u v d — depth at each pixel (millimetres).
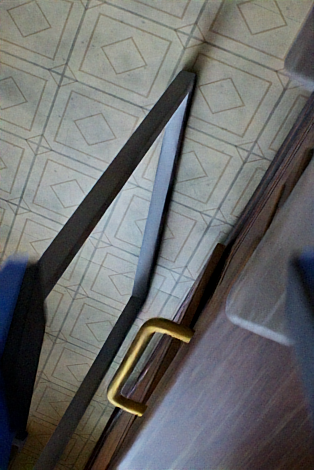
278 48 1168
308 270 131
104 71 1272
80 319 1634
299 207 261
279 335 297
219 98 1246
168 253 1464
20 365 114
